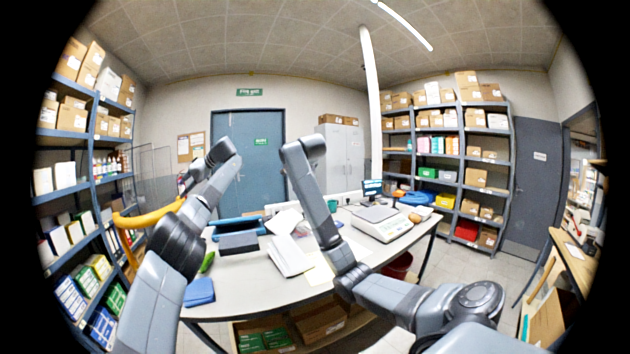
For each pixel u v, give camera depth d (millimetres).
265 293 450
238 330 654
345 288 349
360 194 1487
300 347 607
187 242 174
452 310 109
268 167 2826
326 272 575
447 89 1538
